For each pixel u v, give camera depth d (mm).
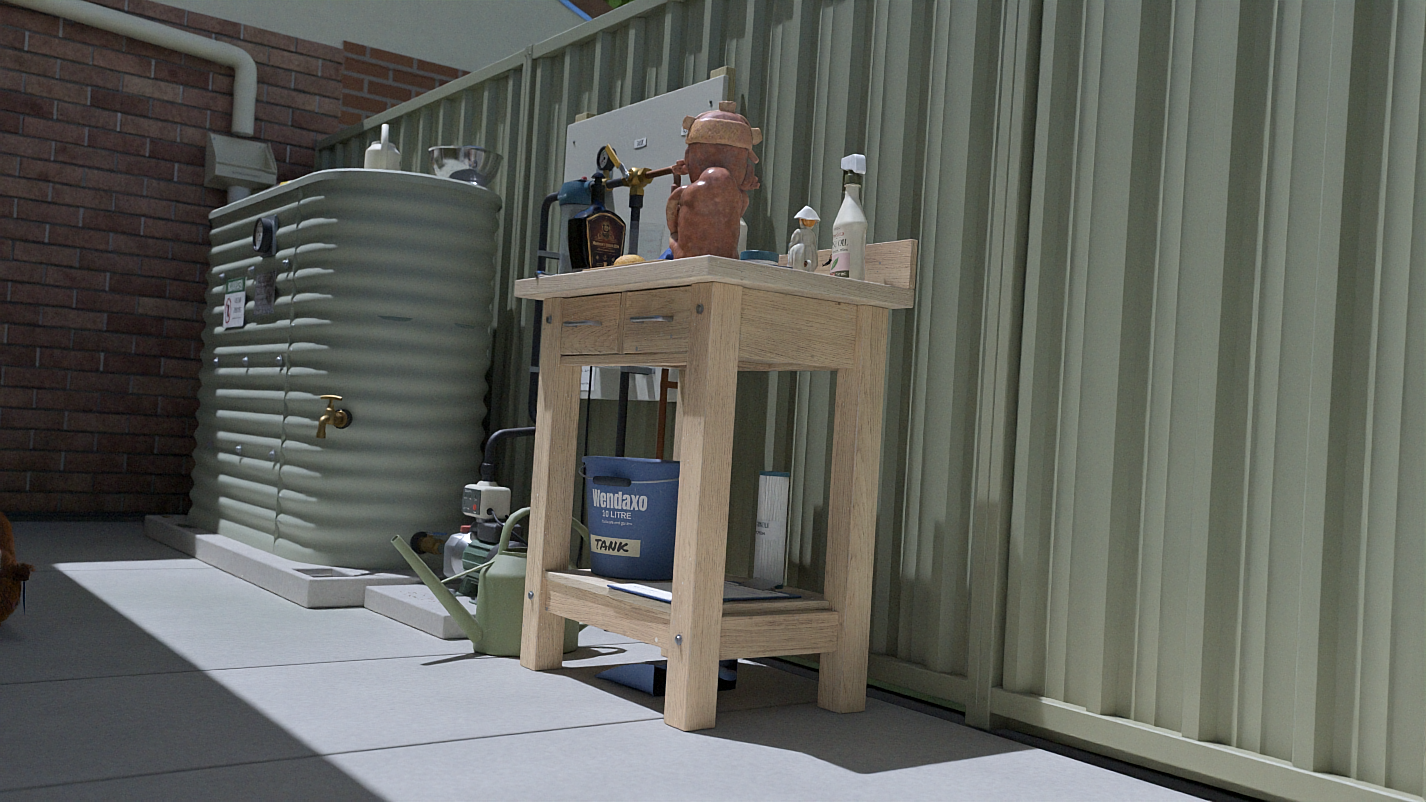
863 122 2864
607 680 2661
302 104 5825
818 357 2450
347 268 3697
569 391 2746
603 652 2984
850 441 2500
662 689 2533
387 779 1852
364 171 3684
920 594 2626
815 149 2993
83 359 5300
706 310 2279
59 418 5252
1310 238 2002
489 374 4329
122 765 1851
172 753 1926
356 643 2909
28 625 2906
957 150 2590
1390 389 1888
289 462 3850
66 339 5262
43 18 5197
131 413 5423
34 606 3164
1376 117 1934
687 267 2250
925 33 2724
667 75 3493
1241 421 2073
